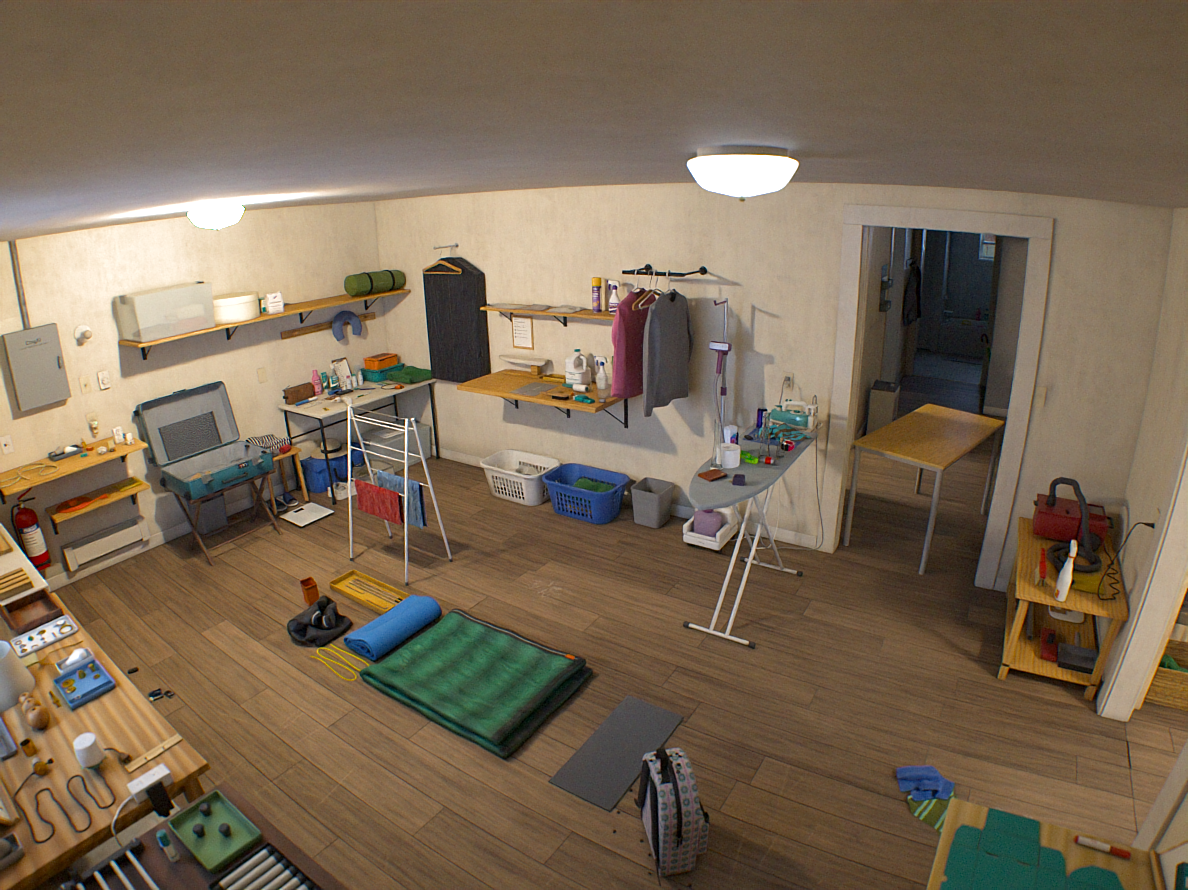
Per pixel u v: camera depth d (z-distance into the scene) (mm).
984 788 2277
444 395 5742
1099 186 1825
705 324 4217
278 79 545
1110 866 1189
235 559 4227
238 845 1383
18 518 3414
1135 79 453
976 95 641
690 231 4084
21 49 322
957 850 1317
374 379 5640
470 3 386
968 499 4808
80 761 1505
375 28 423
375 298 5763
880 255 5898
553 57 557
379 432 5752
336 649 3335
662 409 4578
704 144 1429
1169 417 2418
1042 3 318
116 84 452
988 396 6732
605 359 4551
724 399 4124
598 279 4419
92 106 508
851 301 3649
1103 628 2918
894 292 7335
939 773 2391
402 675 3059
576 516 4741
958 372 8538
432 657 3214
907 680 2961
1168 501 2212
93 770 1551
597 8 410
